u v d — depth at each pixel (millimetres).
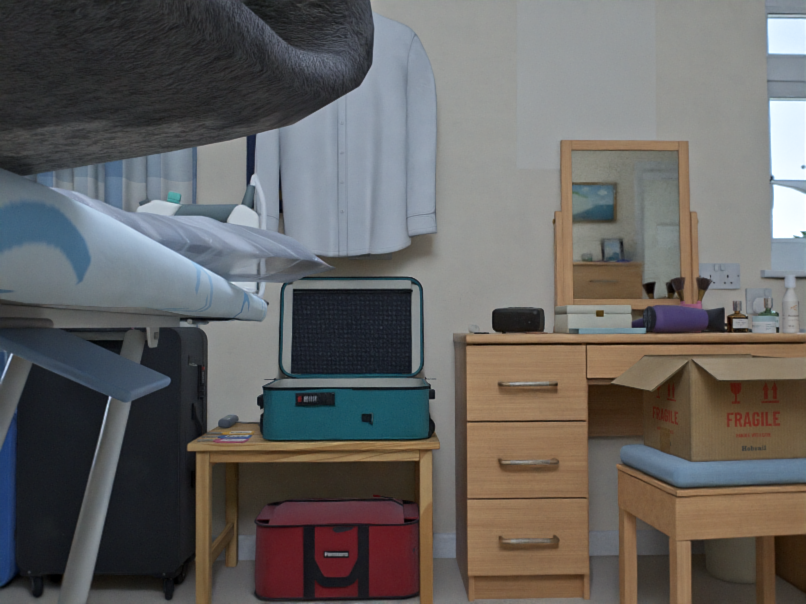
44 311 396
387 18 2214
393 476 2329
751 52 2414
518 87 2386
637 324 2155
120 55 94
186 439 2014
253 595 1989
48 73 98
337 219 2182
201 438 1971
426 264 2357
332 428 1912
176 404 1968
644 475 1661
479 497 1932
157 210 954
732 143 2401
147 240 245
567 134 2385
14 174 147
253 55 102
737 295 2384
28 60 93
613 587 2040
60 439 1977
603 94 2394
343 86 127
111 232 194
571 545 1935
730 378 1466
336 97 125
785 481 1545
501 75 2386
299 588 1937
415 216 2160
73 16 83
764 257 2391
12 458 2018
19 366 678
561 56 2394
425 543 1904
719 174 2396
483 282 2360
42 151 141
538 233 2371
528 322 2098
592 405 2317
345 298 2302
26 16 82
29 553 1974
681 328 2004
